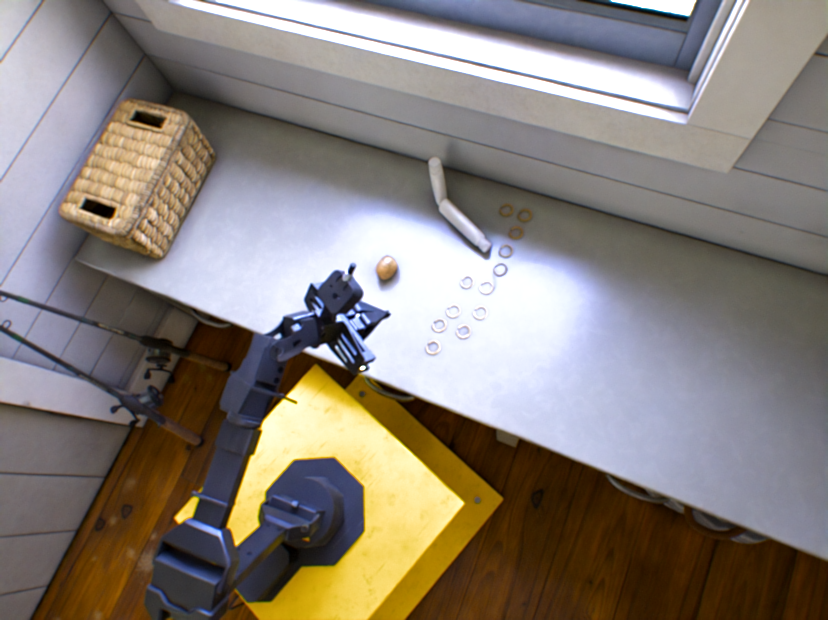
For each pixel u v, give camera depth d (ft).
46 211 3.963
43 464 4.709
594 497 4.848
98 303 4.669
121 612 5.135
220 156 4.372
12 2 3.300
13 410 4.256
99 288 4.640
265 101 4.217
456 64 2.950
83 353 4.699
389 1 3.059
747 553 4.554
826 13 1.919
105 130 3.969
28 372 4.182
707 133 2.650
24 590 5.004
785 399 3.246
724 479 3.166
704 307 3.474
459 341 3.637
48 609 5.240
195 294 4.030
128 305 5.009
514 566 4.775
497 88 2.946
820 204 2.883
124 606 5.148
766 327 3.384
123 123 3.980
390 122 3.792
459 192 3.969
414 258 3.864
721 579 4.525
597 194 3.606
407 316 3.742
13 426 4.305
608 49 2.773
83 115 3.968
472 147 3.677
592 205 3.751
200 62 4.063
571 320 3.571
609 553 4.700
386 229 3.964
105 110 4.119
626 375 3.418
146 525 5.347
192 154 4.076
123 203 3.762
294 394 3.948
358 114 3.861
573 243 3.727
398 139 3.958
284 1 3.231
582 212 3.785
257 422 2.389
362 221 4.012
